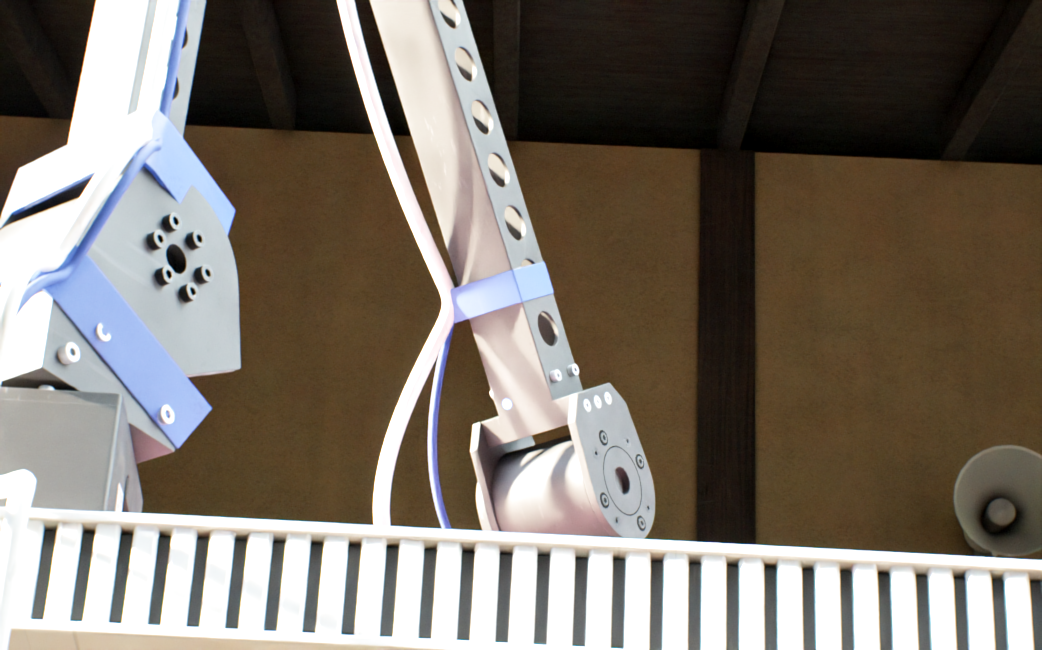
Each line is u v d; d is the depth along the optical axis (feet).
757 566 2.961
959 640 2.936
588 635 2.912
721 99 18.087
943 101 17.918
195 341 3.447
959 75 17.364
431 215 18.067
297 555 2.947
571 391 4.376
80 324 3.260
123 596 2.925
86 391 3.244
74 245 3.262
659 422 17.295
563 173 18.271
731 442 17.211
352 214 18.055
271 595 2.932
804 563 2.975
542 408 4.330
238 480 17.000
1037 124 18.334
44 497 3.127
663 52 17.166
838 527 16.940
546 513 4.306
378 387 17.373
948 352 17.621
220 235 3.553
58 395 3.197
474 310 4.342
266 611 2.922
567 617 2.921
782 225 18.100
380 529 2.964
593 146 18.392
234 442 17.139
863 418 17.350
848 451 17.222
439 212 4.371
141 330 3.317
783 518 16.962
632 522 4.330
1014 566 2.970
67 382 3.219
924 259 17.989
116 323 3.293
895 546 16.882
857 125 18.534
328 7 16.609
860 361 17.569
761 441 17.243
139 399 3.317
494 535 2.965
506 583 2.950
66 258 3.254
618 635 2.923
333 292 17.735
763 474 17.120
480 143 4.343
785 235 18.059
